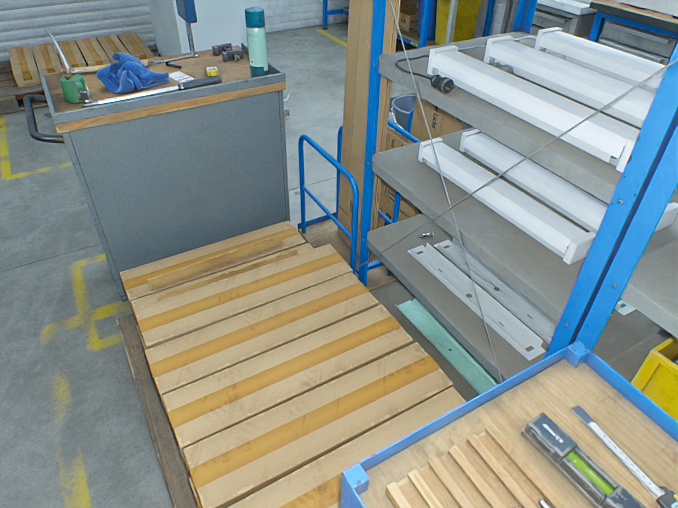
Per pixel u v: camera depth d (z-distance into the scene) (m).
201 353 1.341
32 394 1.778
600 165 0.949
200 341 1.374
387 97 1.744
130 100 1.550
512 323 1.491
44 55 3.865
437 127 2.088
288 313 1.462
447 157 1.510
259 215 2.060
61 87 1.703
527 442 0.749
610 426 0.772
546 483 0.700
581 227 1.336
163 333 1.394
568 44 1.379
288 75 4.312
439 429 0.764
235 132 1.795
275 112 1.832
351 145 2.031
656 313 0.891
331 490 1.061
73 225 2.570
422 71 1.336
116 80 1.669
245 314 1.456
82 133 1.534
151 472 1.565
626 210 0.878
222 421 1.184
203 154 1.780
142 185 1.729
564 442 0.713
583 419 0.777
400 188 1.508
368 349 1.362
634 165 0.840
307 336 1.395
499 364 1.372
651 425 0.774
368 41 1.726
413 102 3.324
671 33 2.547
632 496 0.654
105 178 1.649
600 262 0.959
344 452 1.129
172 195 1.808
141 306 1.626
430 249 1.746
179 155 1.736
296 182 2.936
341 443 1.153
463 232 1.309
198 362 1.318
